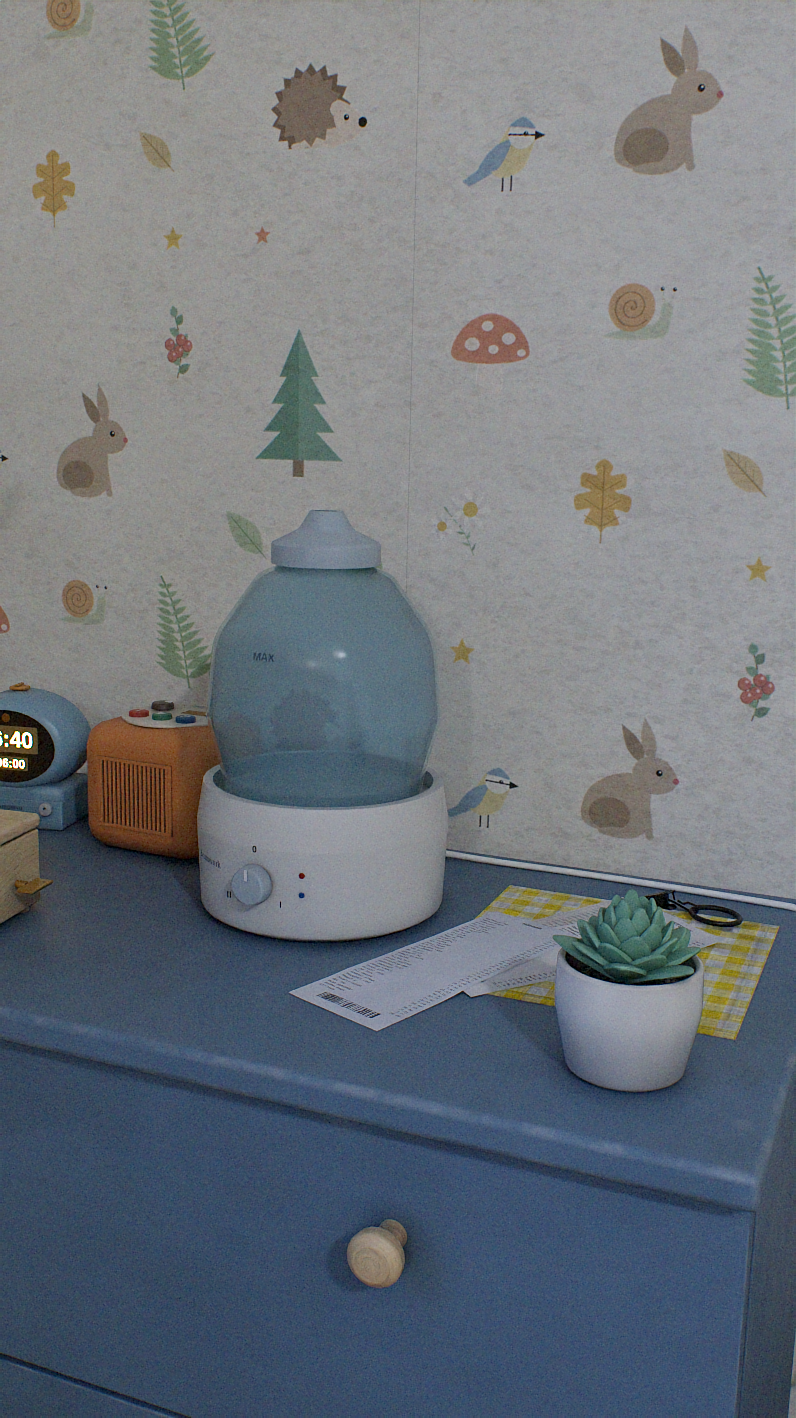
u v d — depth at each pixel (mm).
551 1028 821
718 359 1036
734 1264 693
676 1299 709
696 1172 672
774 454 1032
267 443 1196
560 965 753
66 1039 814
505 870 1119
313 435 1178
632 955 738
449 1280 762
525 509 1115
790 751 1066
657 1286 712
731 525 1053
